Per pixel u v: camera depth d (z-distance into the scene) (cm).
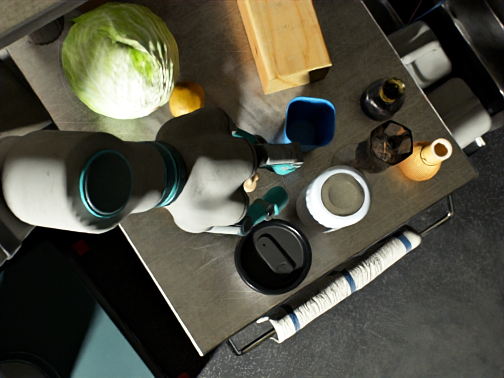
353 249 111.8
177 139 72.6
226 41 114.2
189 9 114.4
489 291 203.6
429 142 110.0
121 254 198.6
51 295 166.8
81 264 189.2
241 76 113.8
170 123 74.3
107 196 61.8
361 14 116.0
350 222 91.5
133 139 111.6
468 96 163.6
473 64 187.5
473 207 205.9
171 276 109.7
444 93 163.4
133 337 184.3
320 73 109.7
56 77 112.0
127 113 103.7
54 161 60.2
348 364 199.0
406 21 203.4
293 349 198.6
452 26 171.0
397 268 202.7
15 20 49.6
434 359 200.6
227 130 74.8
